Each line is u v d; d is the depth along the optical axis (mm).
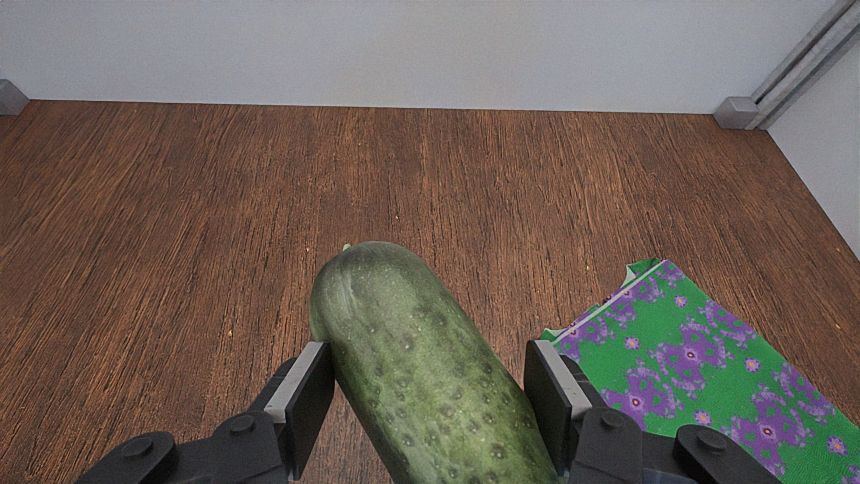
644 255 463
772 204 517
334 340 119
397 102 580
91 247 434
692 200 514
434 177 515
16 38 480
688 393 367
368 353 112
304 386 97
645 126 591
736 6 469
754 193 526
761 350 384
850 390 387
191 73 529
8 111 533
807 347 410
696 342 395
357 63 522
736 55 527
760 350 385
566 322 412
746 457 73
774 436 351
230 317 398
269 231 456
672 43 509
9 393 350
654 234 481
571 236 473
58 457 325
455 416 103
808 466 339
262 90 555
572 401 91
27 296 400
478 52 513
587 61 529
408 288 120
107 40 485
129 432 337
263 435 78
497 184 513
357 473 329
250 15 463
